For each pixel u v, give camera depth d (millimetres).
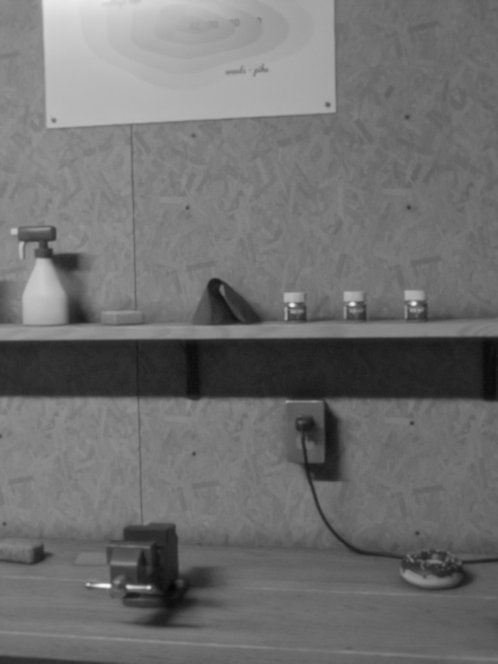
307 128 1575
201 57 1599
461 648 1161
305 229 1587
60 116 1654
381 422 1583
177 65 1607
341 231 1575
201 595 1380
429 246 1549
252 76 1584
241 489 1637
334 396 1596
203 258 1624
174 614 1303
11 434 1714
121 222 1648
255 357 1617
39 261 1580
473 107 1521
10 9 1663
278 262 1599
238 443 1633
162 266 1639
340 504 1605
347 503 1603
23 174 1678
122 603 1352
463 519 1567
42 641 1238
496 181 1522
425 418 1568
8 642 1248
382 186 1558
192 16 1597
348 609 1309
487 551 1563
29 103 1667
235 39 1585
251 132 1594
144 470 1669
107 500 1686
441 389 1560
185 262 1631
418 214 1549
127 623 1271
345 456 1598
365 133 1557
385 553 1554
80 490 1695
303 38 1563
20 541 1572
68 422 1691
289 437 1560
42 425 1701
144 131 1630
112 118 1636
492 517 1558
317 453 1552
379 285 1569
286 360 1607
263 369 1616
